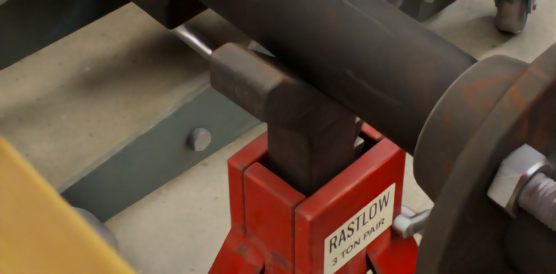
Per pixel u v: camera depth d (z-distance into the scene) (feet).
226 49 1.537
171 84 3.242
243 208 1.801
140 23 3.442
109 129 3.114
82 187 2.616
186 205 2.911
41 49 3.361
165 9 1.719
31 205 0.287
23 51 3.158
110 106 3.180
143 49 3.355
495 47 3.339
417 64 1.418
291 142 1.676
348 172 1.731
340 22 1.486
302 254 1.734
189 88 3.229
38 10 3.117
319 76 1.514
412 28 1.466
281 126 1.548
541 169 1.190
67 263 0.274
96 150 3.057
